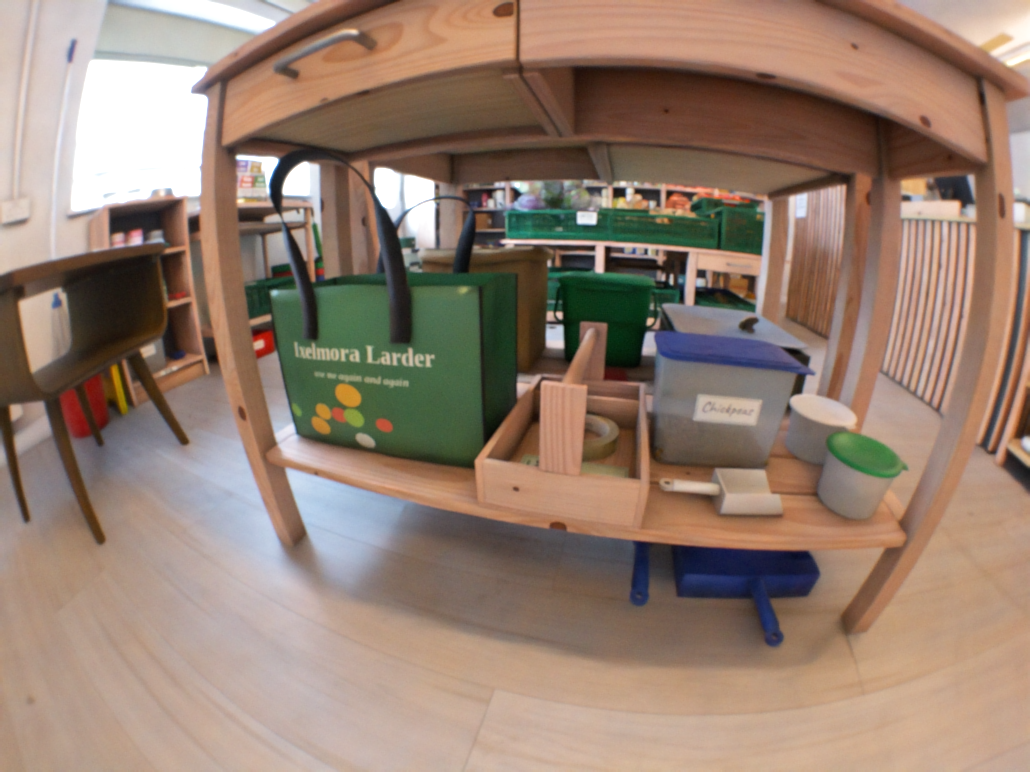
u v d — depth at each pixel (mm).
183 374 1354
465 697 377
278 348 529
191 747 199
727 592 497
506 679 404
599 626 481
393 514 709
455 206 1130
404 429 501
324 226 650
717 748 282
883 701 245
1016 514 413
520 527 687
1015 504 445
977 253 209
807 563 480
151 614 368
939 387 1052
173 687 271
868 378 499
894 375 1427
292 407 563
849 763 186
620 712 353
